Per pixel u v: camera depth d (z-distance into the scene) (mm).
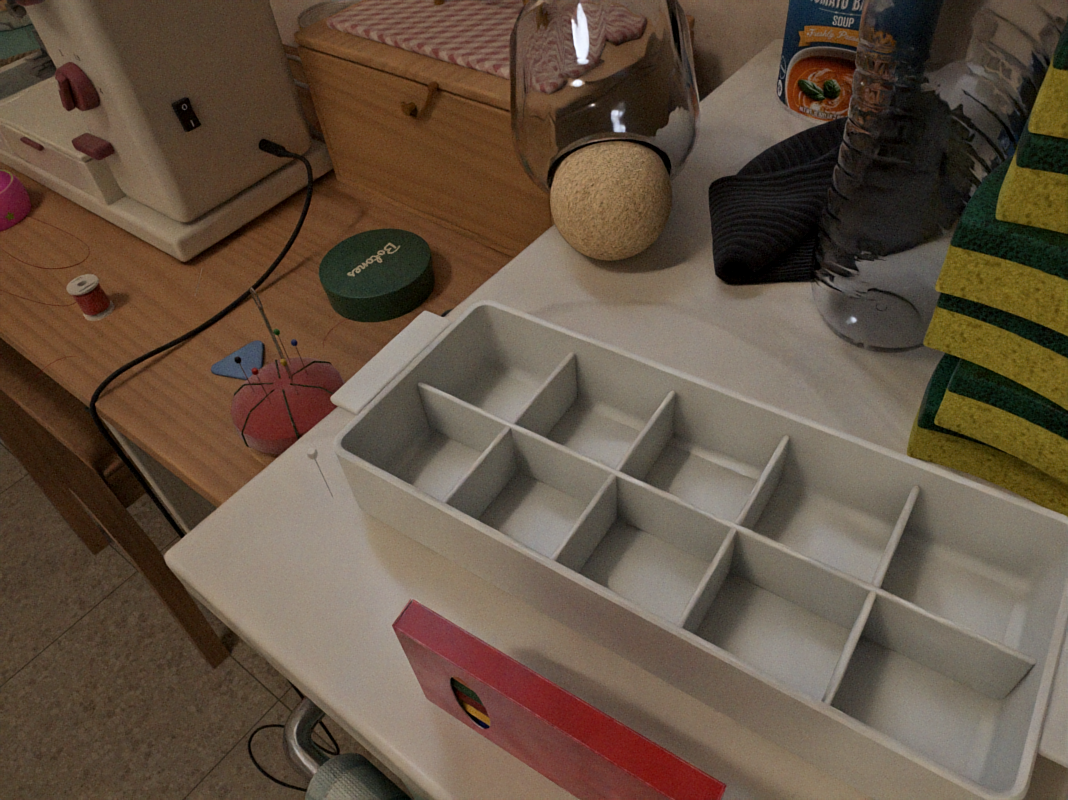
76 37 527
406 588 287
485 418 302
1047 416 252
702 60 630
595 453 319
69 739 1182
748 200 403
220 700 1205
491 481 299
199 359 568
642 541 289
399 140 619
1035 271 228
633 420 327
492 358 357
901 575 270
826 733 212
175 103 575
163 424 525
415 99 574
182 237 630
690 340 364
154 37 547
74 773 1146
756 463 302
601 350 310
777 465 280
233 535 310
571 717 198
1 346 1114
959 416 275
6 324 617
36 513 1492
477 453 324
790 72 484
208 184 628
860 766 214
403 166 637
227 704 1200
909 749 197
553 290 397
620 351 305
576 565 275
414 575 291
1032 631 238
